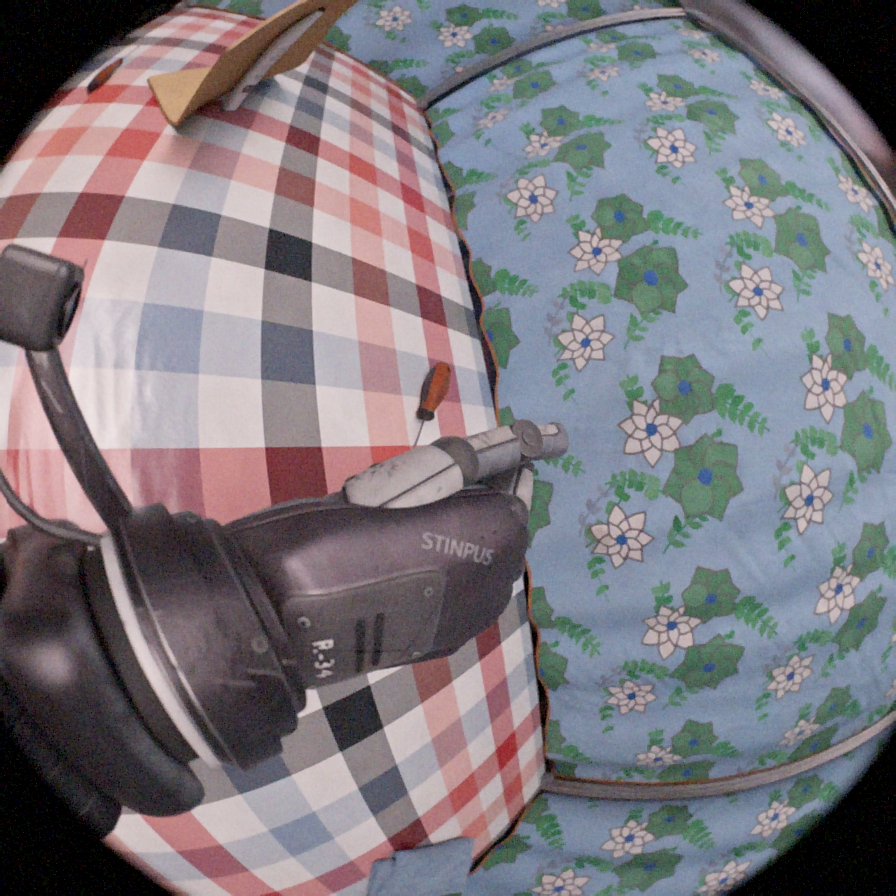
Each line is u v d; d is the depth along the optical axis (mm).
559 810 339
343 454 293
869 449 195
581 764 415
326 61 353
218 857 66
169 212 180
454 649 113
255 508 222
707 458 358
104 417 144
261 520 75
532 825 323
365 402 324
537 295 475
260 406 240
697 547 353
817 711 171
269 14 207
